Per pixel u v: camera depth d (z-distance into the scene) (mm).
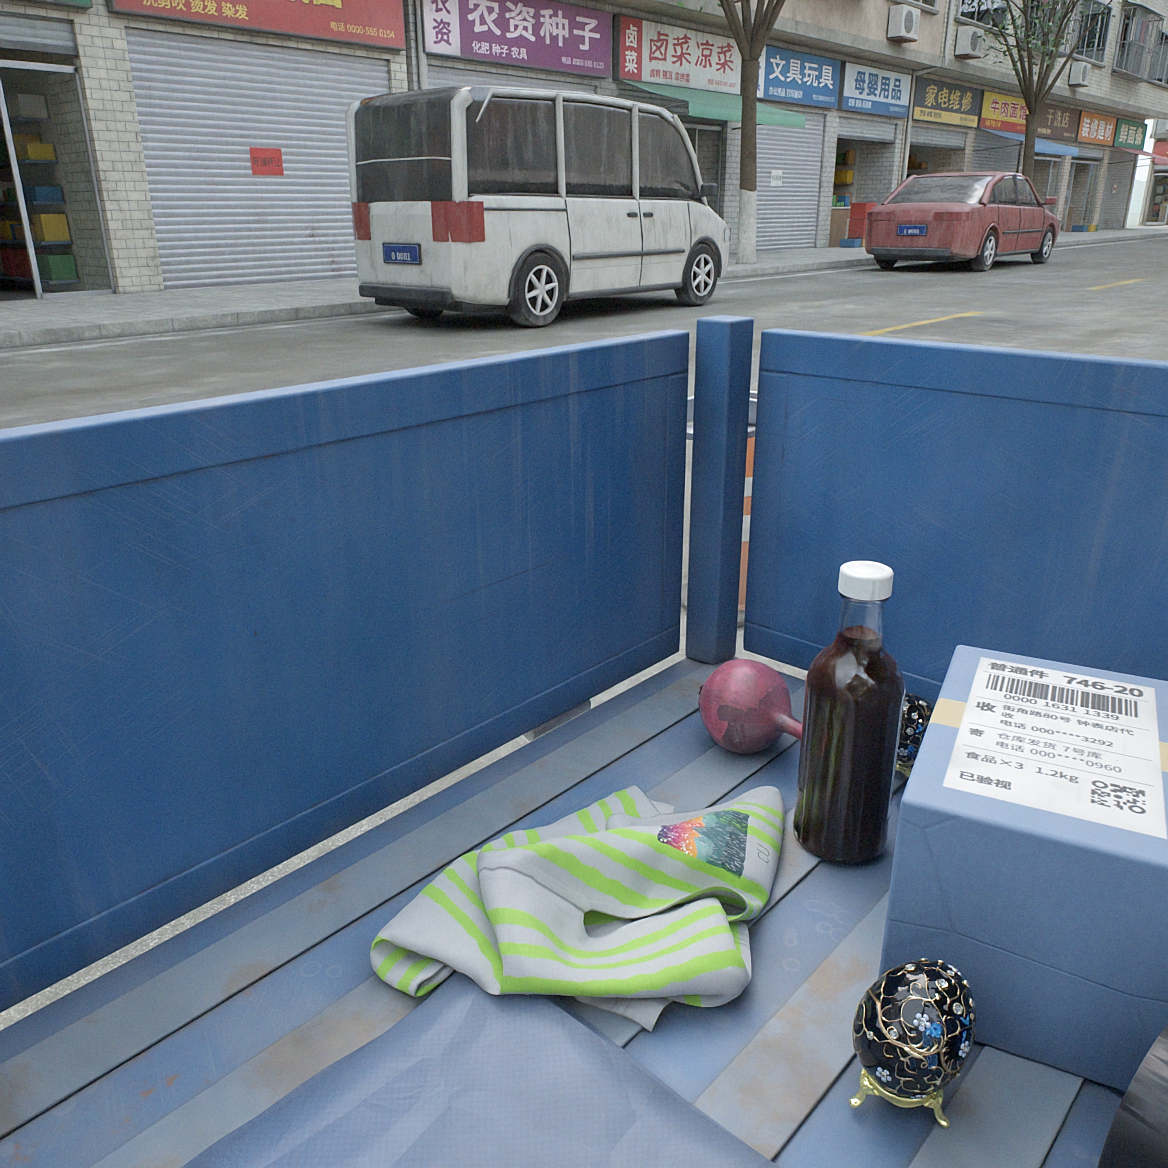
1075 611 703
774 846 620
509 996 507
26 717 482
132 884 547
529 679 763
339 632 614
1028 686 574
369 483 604
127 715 521
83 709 503
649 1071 473
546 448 716
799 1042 492
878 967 540
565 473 738
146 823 545
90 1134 449
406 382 606
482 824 668
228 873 593
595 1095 453
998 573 734
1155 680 581
